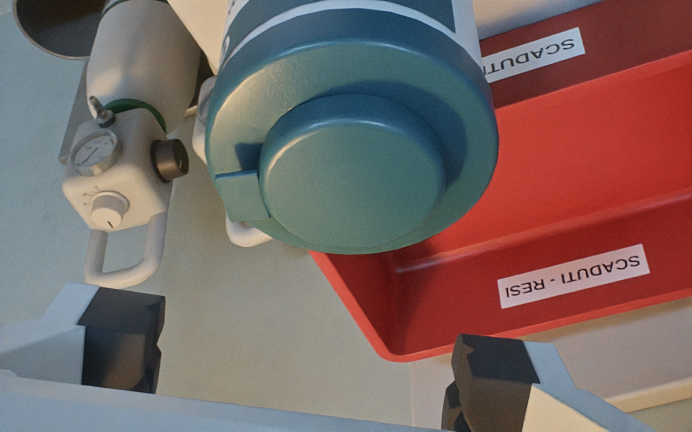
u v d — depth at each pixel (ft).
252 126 1.157
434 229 1.289
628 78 1.495
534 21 1.699
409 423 2.285
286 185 1.158
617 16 1.606
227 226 2.558
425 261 2.135
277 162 1.132
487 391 0.443
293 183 1.156
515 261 2.054
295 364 2.556
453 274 2.097
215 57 1.758
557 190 1.982
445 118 1.147
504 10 1.683
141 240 3.189
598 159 1.920
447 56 1.108
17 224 3.582
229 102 1.135
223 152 1.190
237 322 2.751
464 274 2.086
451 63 1.105
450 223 1.281
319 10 1.127
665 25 1.544
